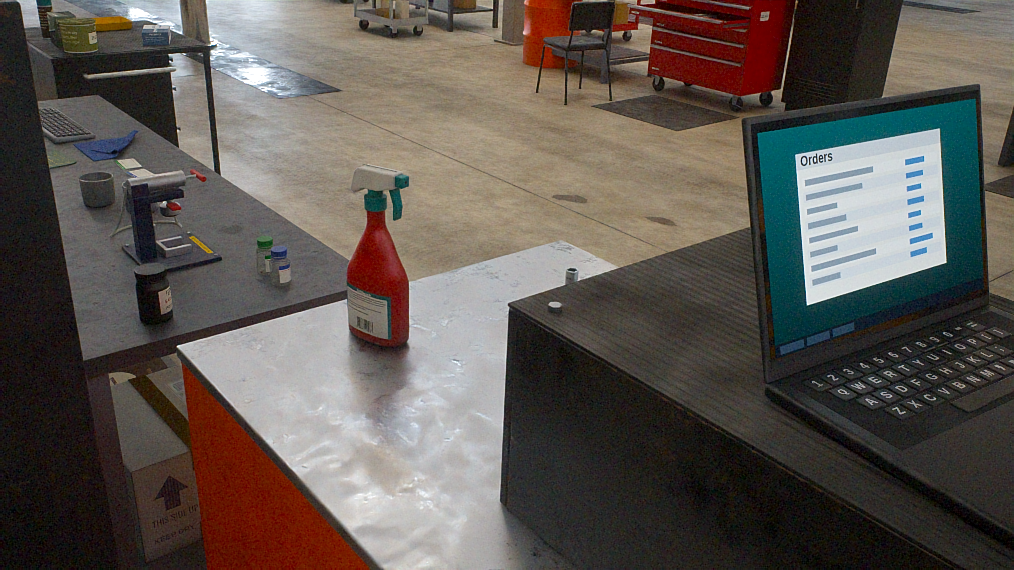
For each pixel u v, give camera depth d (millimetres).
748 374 812
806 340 787
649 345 855
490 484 1064
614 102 7884
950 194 880
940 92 861
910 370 794
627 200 5558
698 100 8100
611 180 5906
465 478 1072
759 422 741
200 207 2570
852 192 804
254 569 1298
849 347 818
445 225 5057
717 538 767
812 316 788
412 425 1169
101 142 3103
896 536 627
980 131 899
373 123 6974
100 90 4188
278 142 6412
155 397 2436
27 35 4470
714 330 889
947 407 743
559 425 907
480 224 5092
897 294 848
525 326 913
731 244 1098
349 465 1087
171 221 2464
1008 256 4949
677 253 1066
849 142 797
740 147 6743
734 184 5927
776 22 7552
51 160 2898
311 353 1330
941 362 811
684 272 1015
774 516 711
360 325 1361
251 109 7222
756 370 820
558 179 5884
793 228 768
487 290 1550
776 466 697
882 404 741
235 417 1191
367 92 7903
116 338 1861
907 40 11649
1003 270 4765
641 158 6387
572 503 920
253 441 1168
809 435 727
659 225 5184
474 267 1637
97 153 2989
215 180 2789
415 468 1086
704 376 806
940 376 787
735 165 6318
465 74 8738
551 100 7888
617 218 5263
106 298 2025
